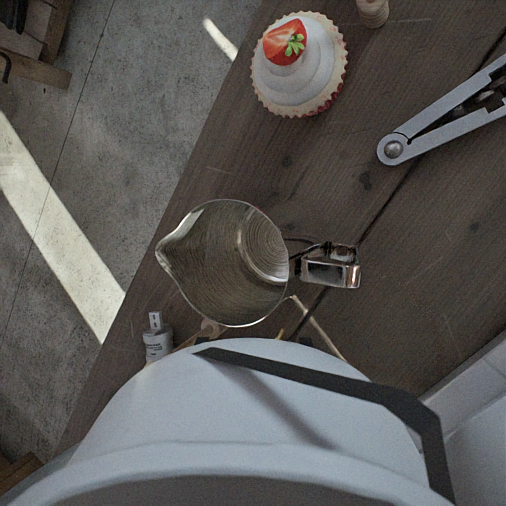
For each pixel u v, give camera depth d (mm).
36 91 1358
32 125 1392
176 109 1135
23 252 1523
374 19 239
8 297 1613
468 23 230
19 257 1539
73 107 1297
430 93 245
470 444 229
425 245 261
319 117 276
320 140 278
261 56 231
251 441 52
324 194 283
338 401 65
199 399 62
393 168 261
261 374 69
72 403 1550
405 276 269
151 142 1190
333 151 275
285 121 286
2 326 1666
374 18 238
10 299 1609
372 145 264
